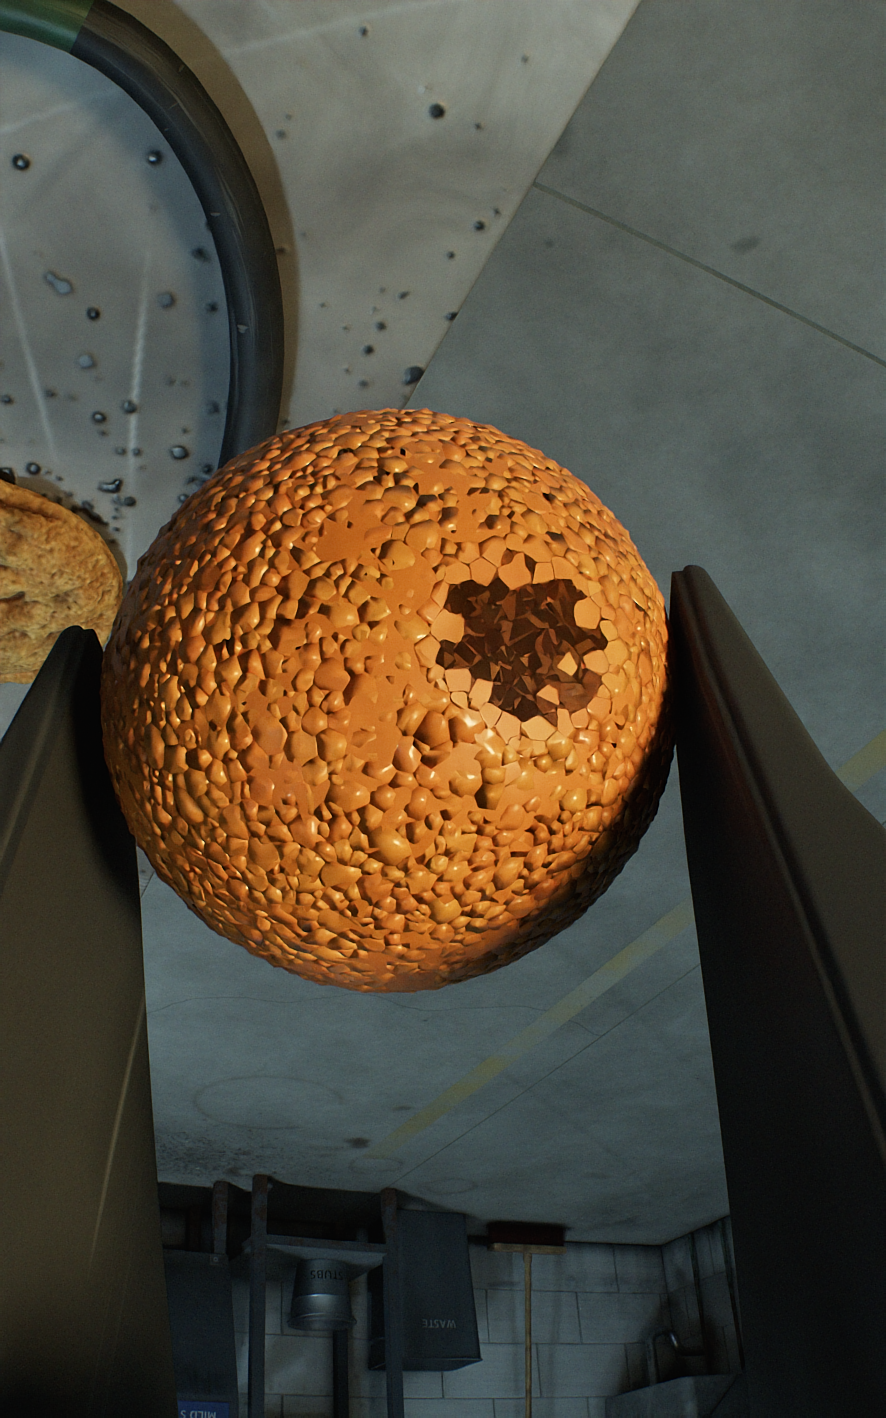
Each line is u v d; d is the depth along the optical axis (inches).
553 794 3.36
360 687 3.16
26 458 11.42
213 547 3.41
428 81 8.72
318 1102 117.99
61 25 7.65
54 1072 3.48
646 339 49.43
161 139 8.93
